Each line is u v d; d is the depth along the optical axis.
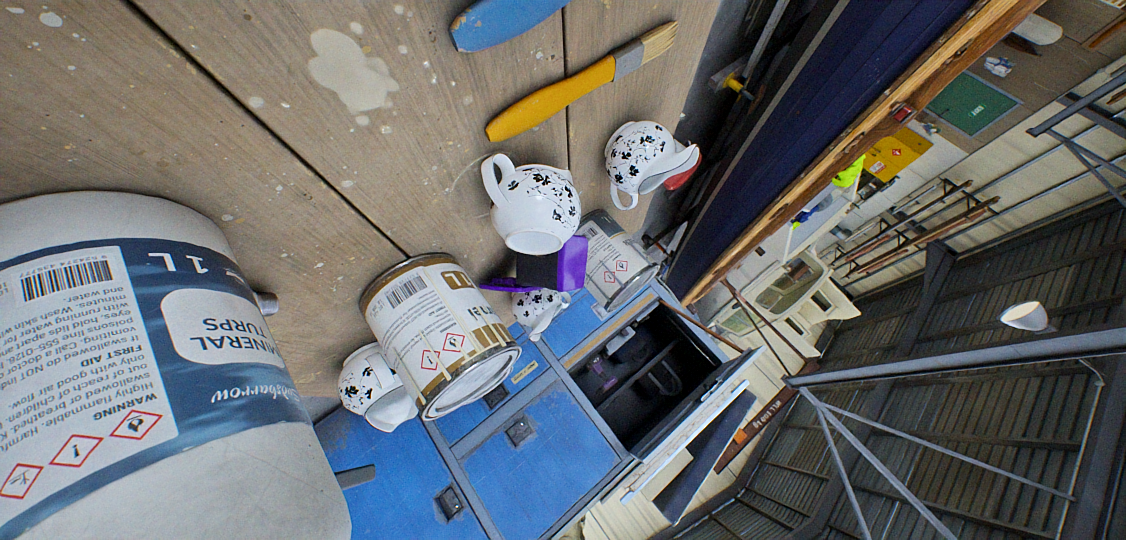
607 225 0.537
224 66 0.158
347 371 0.387
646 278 0.562
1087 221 7.124
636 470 2.077
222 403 0.133
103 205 0.156
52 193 0.152
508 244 0.332
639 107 0.409
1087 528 4.096
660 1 0.303
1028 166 7.655
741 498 10.618
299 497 0.131
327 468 0.154
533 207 0.299
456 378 0.295
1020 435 5.573
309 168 0.220
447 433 2.228
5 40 0.119
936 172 8.842
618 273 0.504
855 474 7.856
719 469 5.509
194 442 0.121
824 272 7.766
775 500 9.341
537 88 0.287
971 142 7.988
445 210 0.326
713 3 0.353
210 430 0.125
